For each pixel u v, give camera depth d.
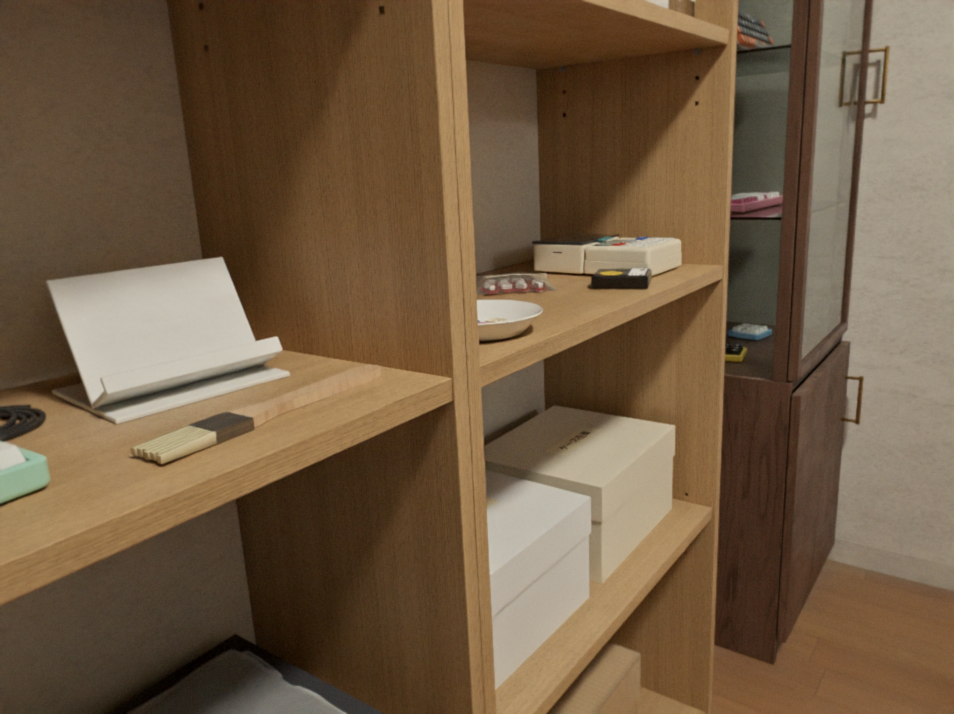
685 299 1.046
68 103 0.576
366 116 0.528
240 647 0.708
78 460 0.411
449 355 0.533
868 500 1.667
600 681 0.902
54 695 0.618
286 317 0.633
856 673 1.368
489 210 1.045
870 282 1.564
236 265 0.658
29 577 0.312
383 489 0.609
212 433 0.421
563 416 1.124
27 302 0.568
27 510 0.351
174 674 0.674
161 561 0.686
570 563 0.835
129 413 0.476
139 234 0.634
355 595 0.664
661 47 0.932
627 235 1.076
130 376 0.479
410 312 0.546
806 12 1.123
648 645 1.219
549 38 0.822
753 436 1.322
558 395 1.212
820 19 1.118
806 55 1.144
